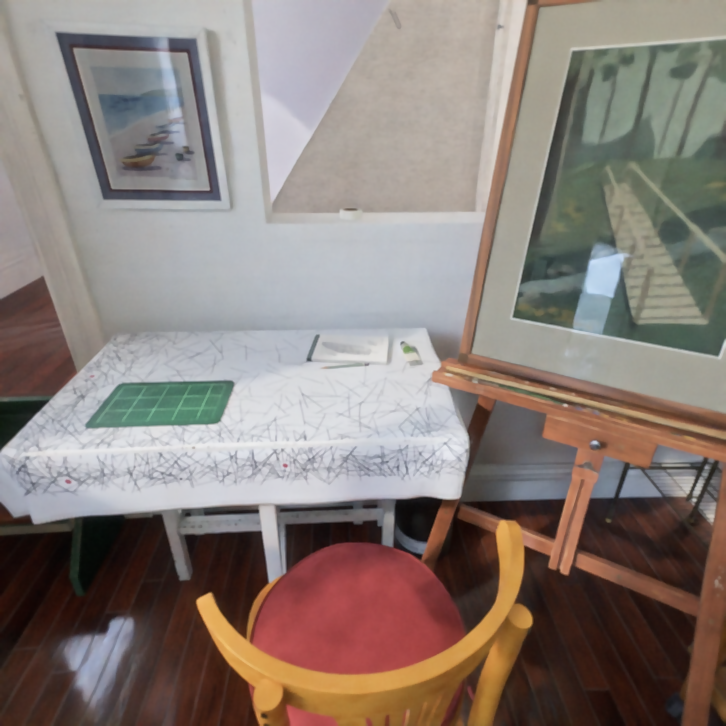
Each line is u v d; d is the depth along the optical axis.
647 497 1.886
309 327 1.478
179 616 1.436
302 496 0.986
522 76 0.956
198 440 0.932
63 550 1.648
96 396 1.074
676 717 1.224
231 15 1.098
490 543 1.675
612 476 1.838
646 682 1.291
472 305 1.097
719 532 0.979
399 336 1.367
